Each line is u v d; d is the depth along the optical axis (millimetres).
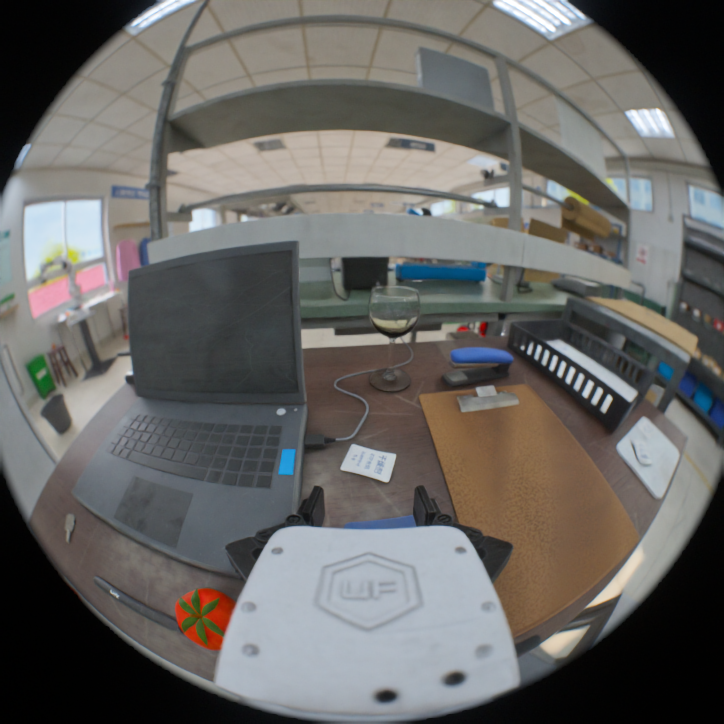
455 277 867
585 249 2157
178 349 268
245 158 3273
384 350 489
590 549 73
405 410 316
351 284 662
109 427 203
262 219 426
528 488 171
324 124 546
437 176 5012
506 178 512
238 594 83
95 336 1854
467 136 557
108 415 224
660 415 166
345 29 663
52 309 987
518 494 168
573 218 647
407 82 1415
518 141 414
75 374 1181
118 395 278
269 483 182
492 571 58
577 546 85
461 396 333
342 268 684
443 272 853
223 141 522
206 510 139
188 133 385
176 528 110
